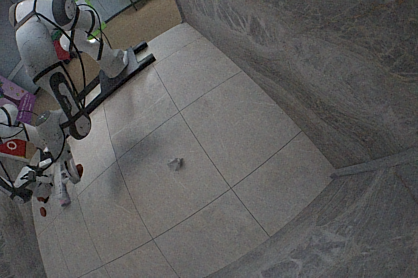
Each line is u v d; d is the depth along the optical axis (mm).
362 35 187
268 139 579
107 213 487
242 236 453
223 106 644
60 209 475
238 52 625
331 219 288
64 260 355
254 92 661
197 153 576
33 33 153
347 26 201
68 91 306
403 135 205
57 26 206
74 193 517
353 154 381
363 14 161
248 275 282
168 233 463
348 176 410
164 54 807
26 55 159
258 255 364
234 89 673
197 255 430
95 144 618
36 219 428
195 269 407
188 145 590
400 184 179
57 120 322
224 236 456
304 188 501
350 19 187
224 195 512
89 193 520
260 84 649
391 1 110
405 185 165
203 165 557
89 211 485
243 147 574
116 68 699
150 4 2868
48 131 277
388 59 169
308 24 269
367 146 316
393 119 215
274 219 469
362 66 224
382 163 269
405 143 206
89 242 422
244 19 435
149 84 727
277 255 303
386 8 123
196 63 752
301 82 417
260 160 552
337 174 486
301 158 543
